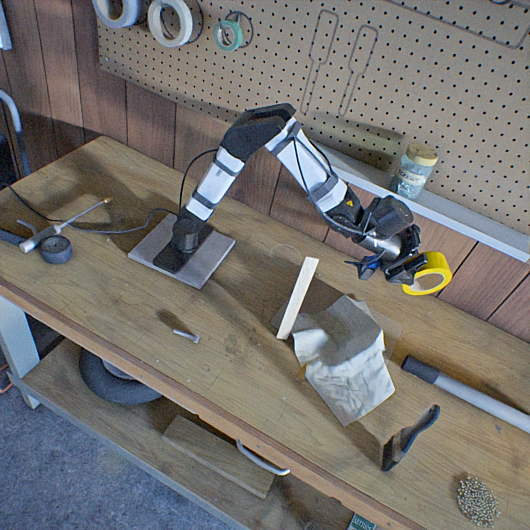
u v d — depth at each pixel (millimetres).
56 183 1231
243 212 1308
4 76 1483
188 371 922
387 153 1013
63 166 1285
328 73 965
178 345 959
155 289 1050
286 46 971
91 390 1518
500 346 1146
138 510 1535
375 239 898
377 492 832
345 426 909
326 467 845
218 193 961
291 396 930
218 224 1250
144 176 1328
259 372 953
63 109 1450
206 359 949
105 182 1274
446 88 877
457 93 873
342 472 845
